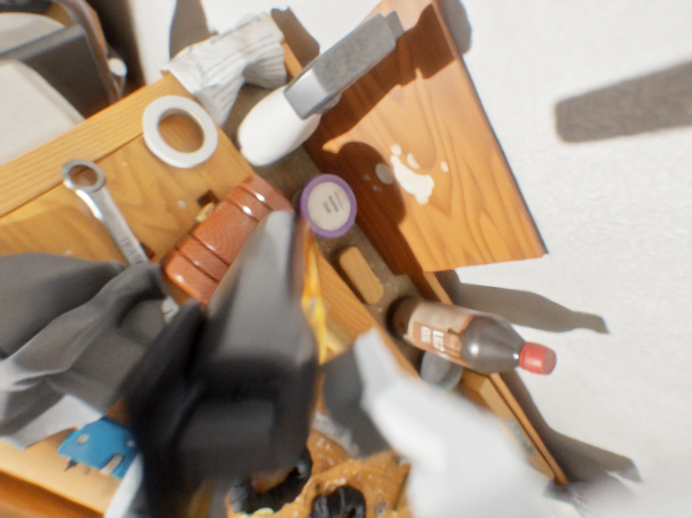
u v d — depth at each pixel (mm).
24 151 375
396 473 529
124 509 65
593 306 397
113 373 317
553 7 232
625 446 581
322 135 419
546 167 311
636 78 228
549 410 675
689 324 333
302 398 61
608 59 231
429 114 331
